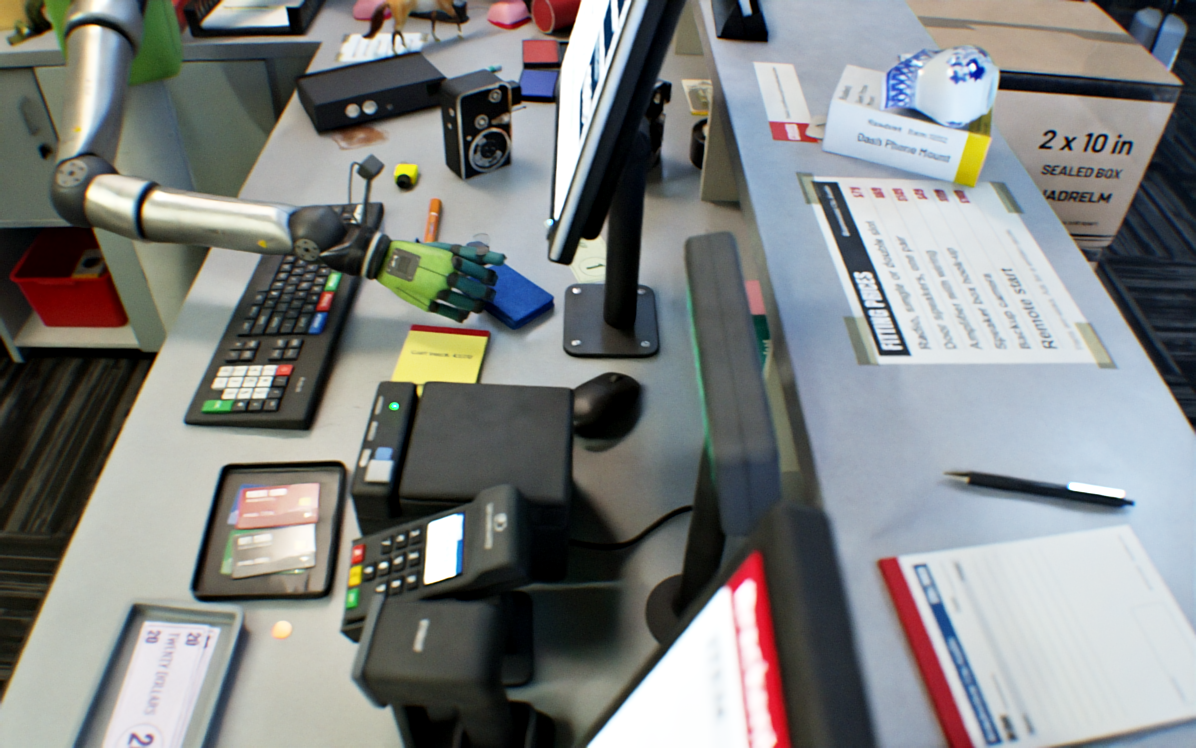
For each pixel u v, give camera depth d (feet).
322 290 3.789
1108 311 2.530
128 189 3.477
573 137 2.806
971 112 2.747
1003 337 2.422
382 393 2.849
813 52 3.747
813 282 2.568
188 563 2.858
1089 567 1.844
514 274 3.935
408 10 5.486
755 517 1.836
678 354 3.686
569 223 2.724
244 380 3.415
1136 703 1.610
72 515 6.688
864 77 3.142
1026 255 2.715
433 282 3.508
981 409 2.216
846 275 2.596
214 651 2.618
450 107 4.342
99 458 7.124
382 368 3.566
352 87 4.952
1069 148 5.049
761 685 0.958
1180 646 1.701
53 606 2.702
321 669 2.613
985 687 1.639
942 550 1.898
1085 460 2.099
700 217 4.417
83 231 8.572
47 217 6.833
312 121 5.022
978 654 1.691
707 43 3.852
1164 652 1.691
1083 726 1.577
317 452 3.235
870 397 2.234
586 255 4.153
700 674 1.112
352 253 3.493
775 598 0.987
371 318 3.785
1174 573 1.858
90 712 2.416
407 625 2.010
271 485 3.098
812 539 1.025
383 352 3.634
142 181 3.522
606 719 1.406
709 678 1.085
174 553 2.883
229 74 5.987
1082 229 5.459
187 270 5.723
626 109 2.484
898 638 1.739
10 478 6.916
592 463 3.249
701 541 2.449
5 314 7.605
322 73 5.125
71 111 3.616
